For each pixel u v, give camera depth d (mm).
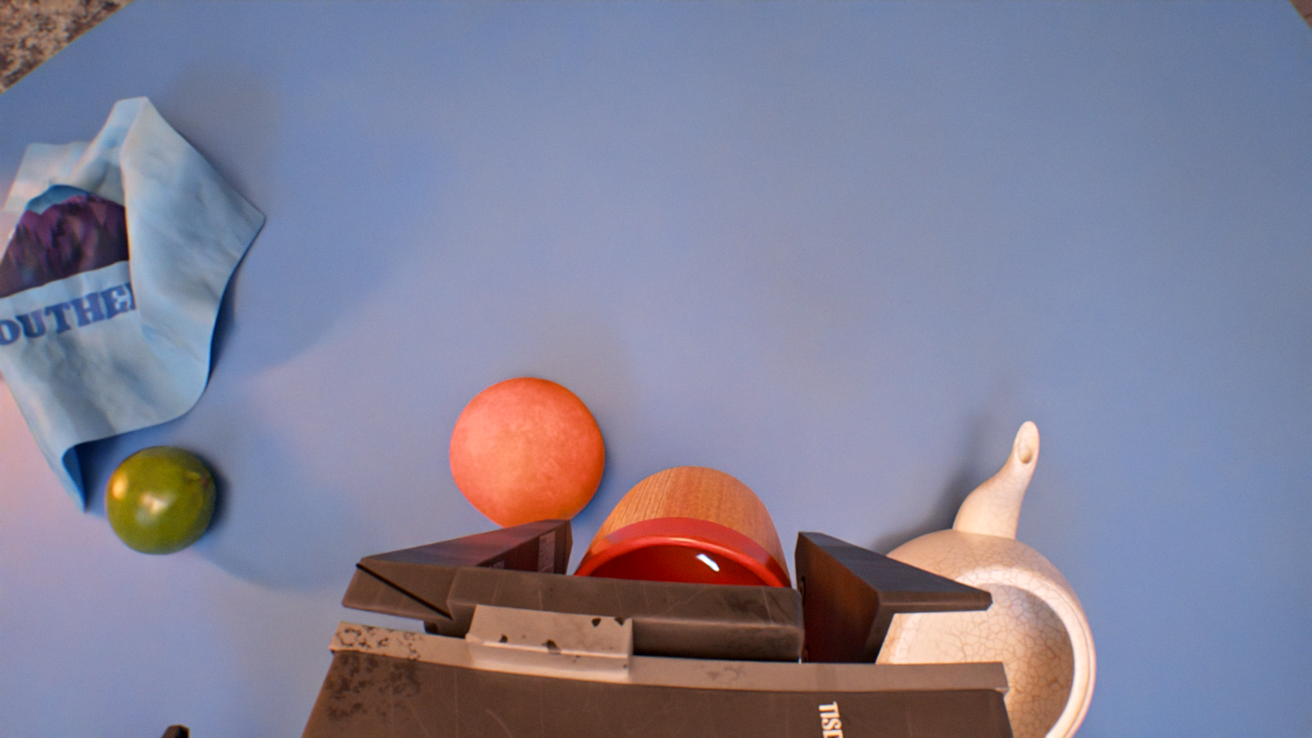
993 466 381
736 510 199
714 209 426
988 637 352
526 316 417
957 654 352
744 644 103
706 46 454
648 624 101
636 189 432
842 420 392
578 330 413
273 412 413
